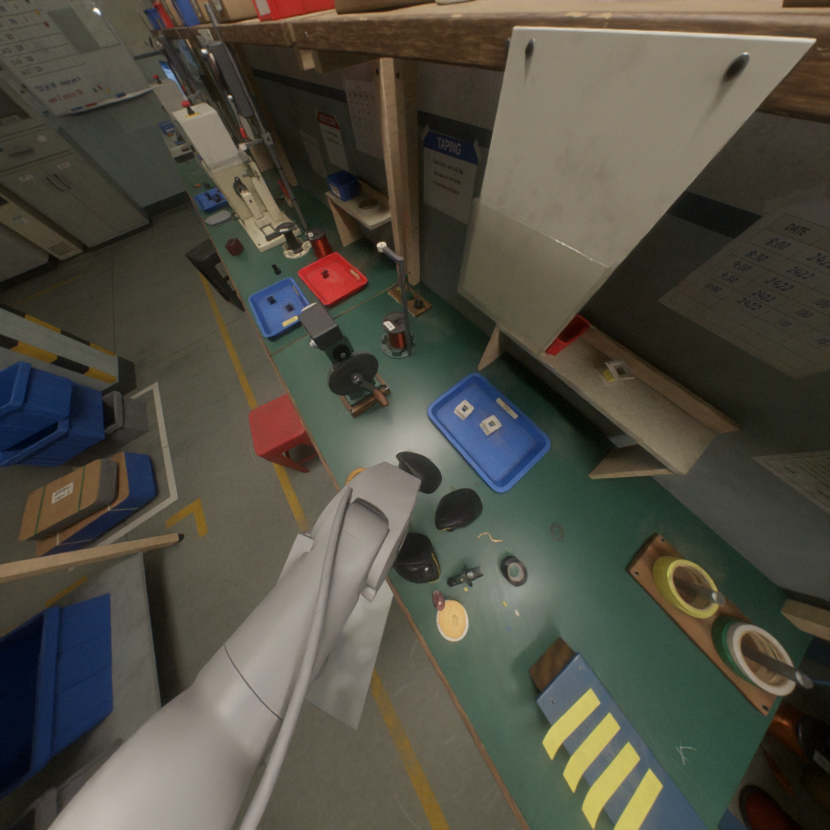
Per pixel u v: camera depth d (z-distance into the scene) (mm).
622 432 534
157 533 1234
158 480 1371
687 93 111
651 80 117
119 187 2716
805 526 343
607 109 136
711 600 362
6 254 2391
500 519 509
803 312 242
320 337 367
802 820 421
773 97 96
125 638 890
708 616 383
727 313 289
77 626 833
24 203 2401
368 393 617
